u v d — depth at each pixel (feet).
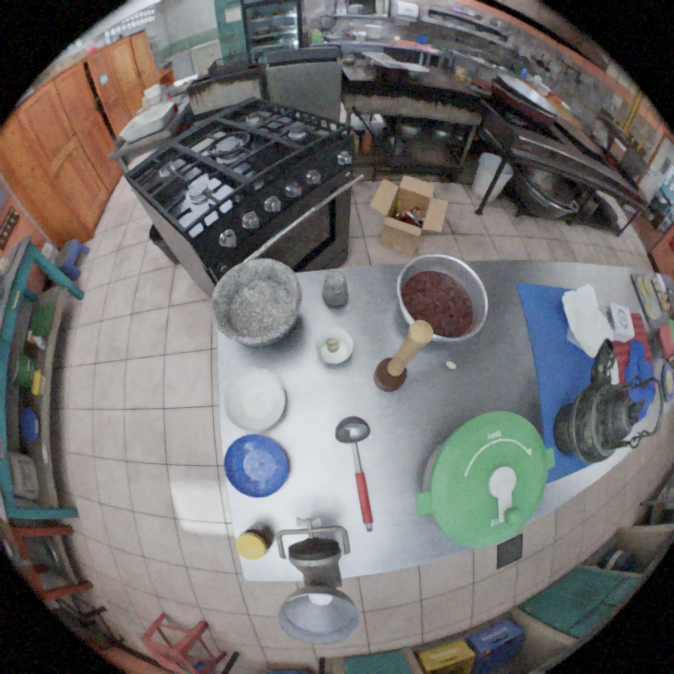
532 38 4.482
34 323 4.667
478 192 6.690
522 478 1.369
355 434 1.992
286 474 1.797
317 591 0.965
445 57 6.543
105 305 5.684
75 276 5.921
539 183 6.345
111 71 4.031
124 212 6.846
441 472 1.445
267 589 3.715
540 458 1.421
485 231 6.428
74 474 4.173
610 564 2.456
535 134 4.179
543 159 4.442
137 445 4.596
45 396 4.049
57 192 4.302
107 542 3.674
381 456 1.947
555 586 2.988
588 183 4.742
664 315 2.437
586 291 2.229
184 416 4.854
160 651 1.685
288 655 2.989
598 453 1.355
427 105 4.702
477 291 2.137
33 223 4.544
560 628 1.368
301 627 0.930
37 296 5.080
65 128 3.452
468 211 6.655
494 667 1.716
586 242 6.641
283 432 2.005
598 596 1.442
